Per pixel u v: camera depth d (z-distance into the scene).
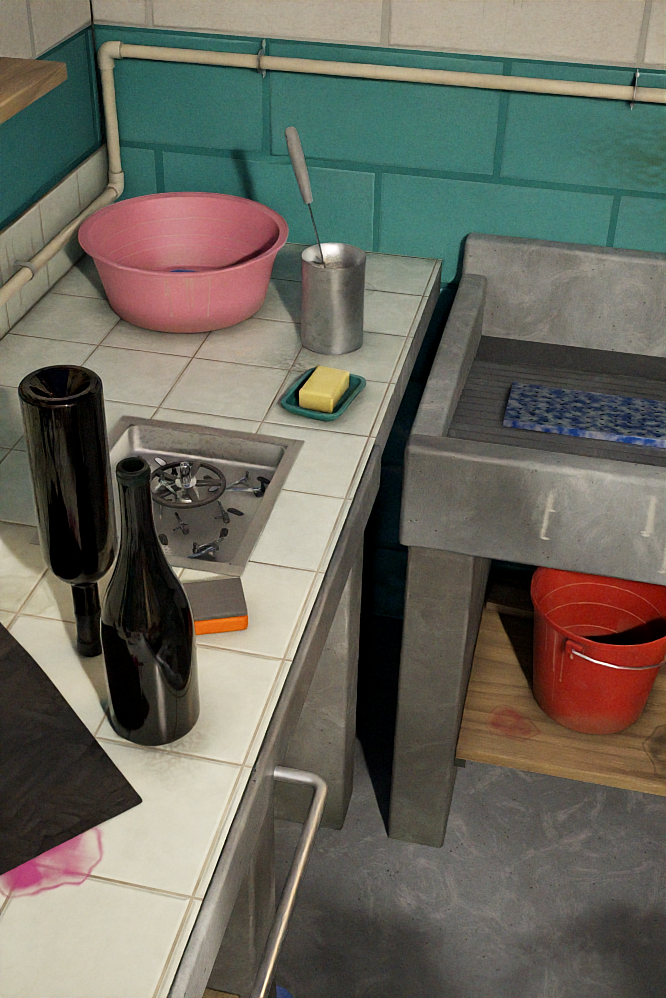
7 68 1.445
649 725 2.022
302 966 1.884
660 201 1.937
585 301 2.012
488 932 1.941
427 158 1.984
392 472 2.359
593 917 1.968
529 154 1.942
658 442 1.677
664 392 1.896
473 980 1.869
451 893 2.001
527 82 1.840
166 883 1.004
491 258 2.007
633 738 1.997
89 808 1.066
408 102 1.939
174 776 1.101
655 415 1.762
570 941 1.930
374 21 1.880
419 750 1.944
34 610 1.289
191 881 1.006
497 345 2.061
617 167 1.922
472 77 1.855
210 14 1.931
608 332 2.035
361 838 2.092
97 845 1.035
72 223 1.944
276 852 2.063
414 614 1.781
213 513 1.512
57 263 1.959
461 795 2.176
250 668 1.221
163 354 1.771
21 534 1.400
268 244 1.929
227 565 1.357
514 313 2.054
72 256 2.013
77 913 0.978
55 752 1.120
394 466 2.351
